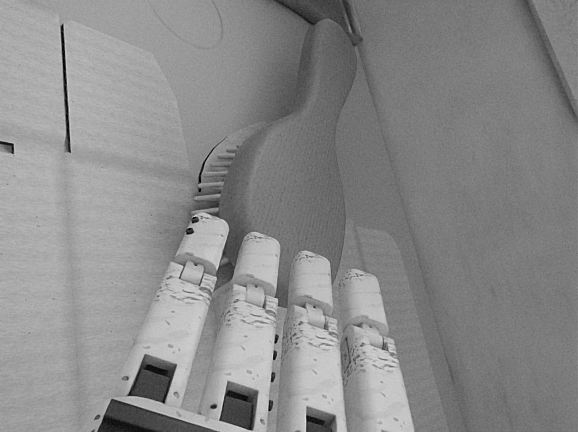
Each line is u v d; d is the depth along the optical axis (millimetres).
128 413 85
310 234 248
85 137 223
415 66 490
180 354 115
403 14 506
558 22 393
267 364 123
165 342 116
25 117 204
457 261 441
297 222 243
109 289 206
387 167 475
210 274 154
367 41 531
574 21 385
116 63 253
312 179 268
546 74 409
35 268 186
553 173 397
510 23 433
